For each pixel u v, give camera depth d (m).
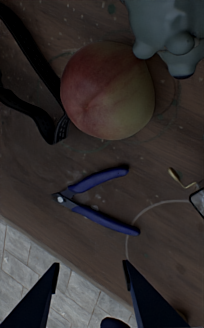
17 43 0.351
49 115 0.400
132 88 0.270
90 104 0.277
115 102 0.269
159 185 0.358
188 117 0.314
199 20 0.176
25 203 0.485
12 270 2.292
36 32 0.366
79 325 2.125
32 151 0.438
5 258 2.282
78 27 0.338
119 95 0.268
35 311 0.174
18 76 0.402
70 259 0.479
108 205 0.405
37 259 2.100
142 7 0.181
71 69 0.275
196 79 0.298
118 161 0.373
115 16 0.314
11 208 0.506
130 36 0.314
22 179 0.469
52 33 0.356
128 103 0.271
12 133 0.445
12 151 0.458
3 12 0.359
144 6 0.180
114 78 0.264
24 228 0.508
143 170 0.361
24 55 0.386
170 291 0.405
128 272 0.218
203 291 0.380
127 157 0.365
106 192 0.399
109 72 0.261
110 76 0.262
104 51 0.269
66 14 0.340
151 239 0.390
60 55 0.361
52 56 0.367
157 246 0.390
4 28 0.386
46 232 0.485
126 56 0.267
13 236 2.141
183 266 0.381
